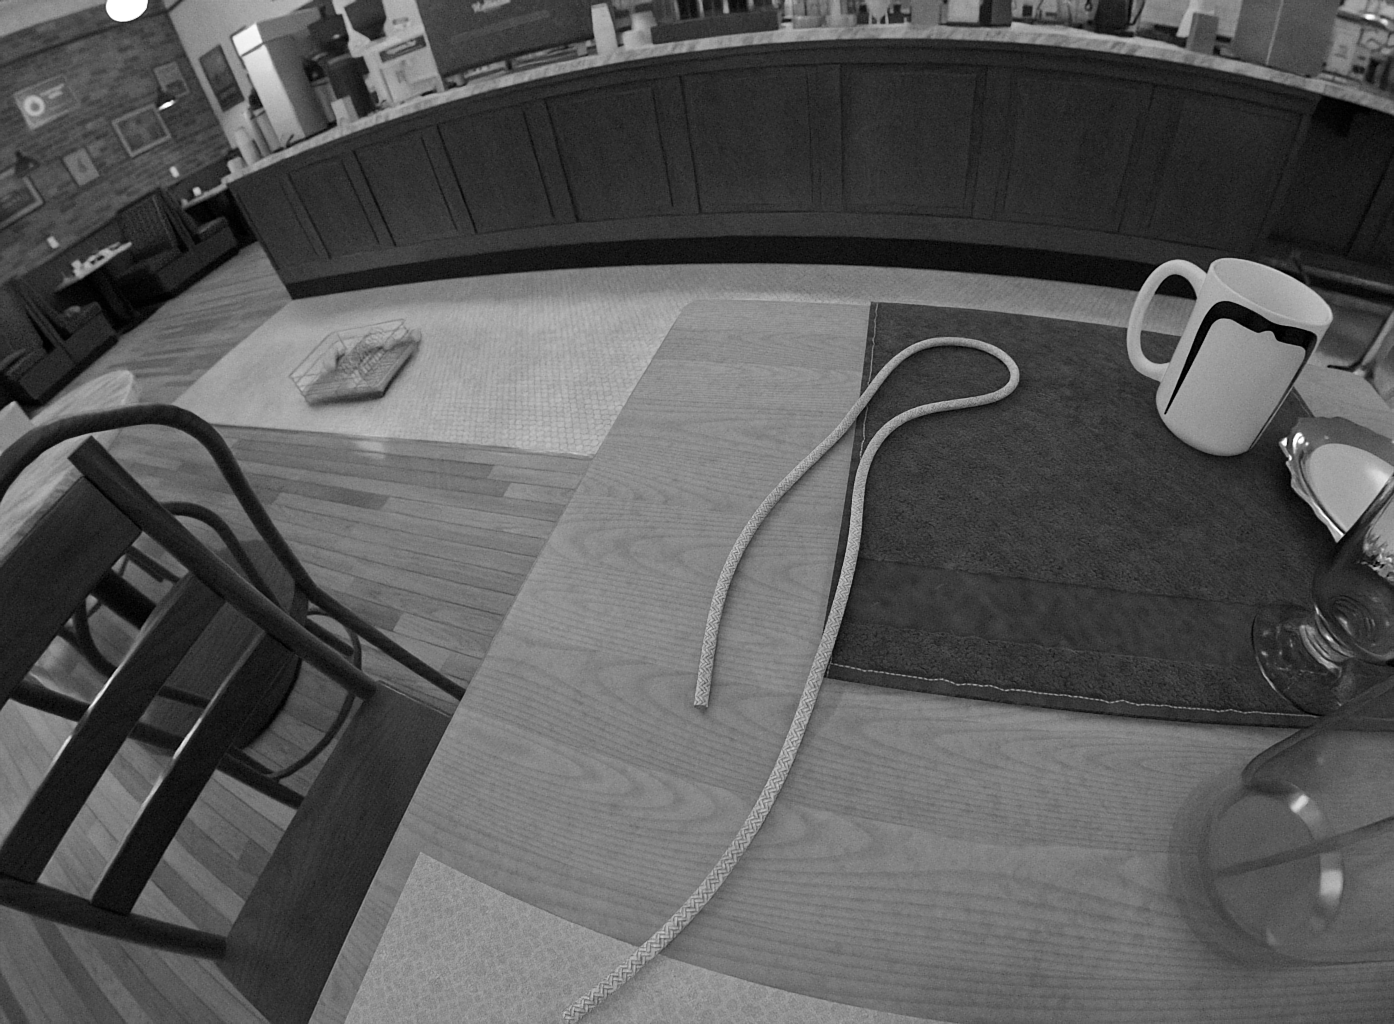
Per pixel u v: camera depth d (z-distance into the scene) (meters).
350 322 2.606
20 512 0.536
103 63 3.504
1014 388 0.382
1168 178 1.480
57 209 3.566
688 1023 0.168
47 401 3.305
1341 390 0.341
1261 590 0.242
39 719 1.107
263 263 4.226
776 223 2.099
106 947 0.685
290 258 2.861
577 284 2.377
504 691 0.283
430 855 0.224
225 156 5.287
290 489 1.679
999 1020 0.151
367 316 2.610
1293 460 0.276
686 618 0.301
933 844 0.204
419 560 1.369
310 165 2.337
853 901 0.194
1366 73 1.010
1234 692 0.210
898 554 0.305
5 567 0.267
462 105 1.976
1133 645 0.241
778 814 0.224
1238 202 1.425
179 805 0.385
